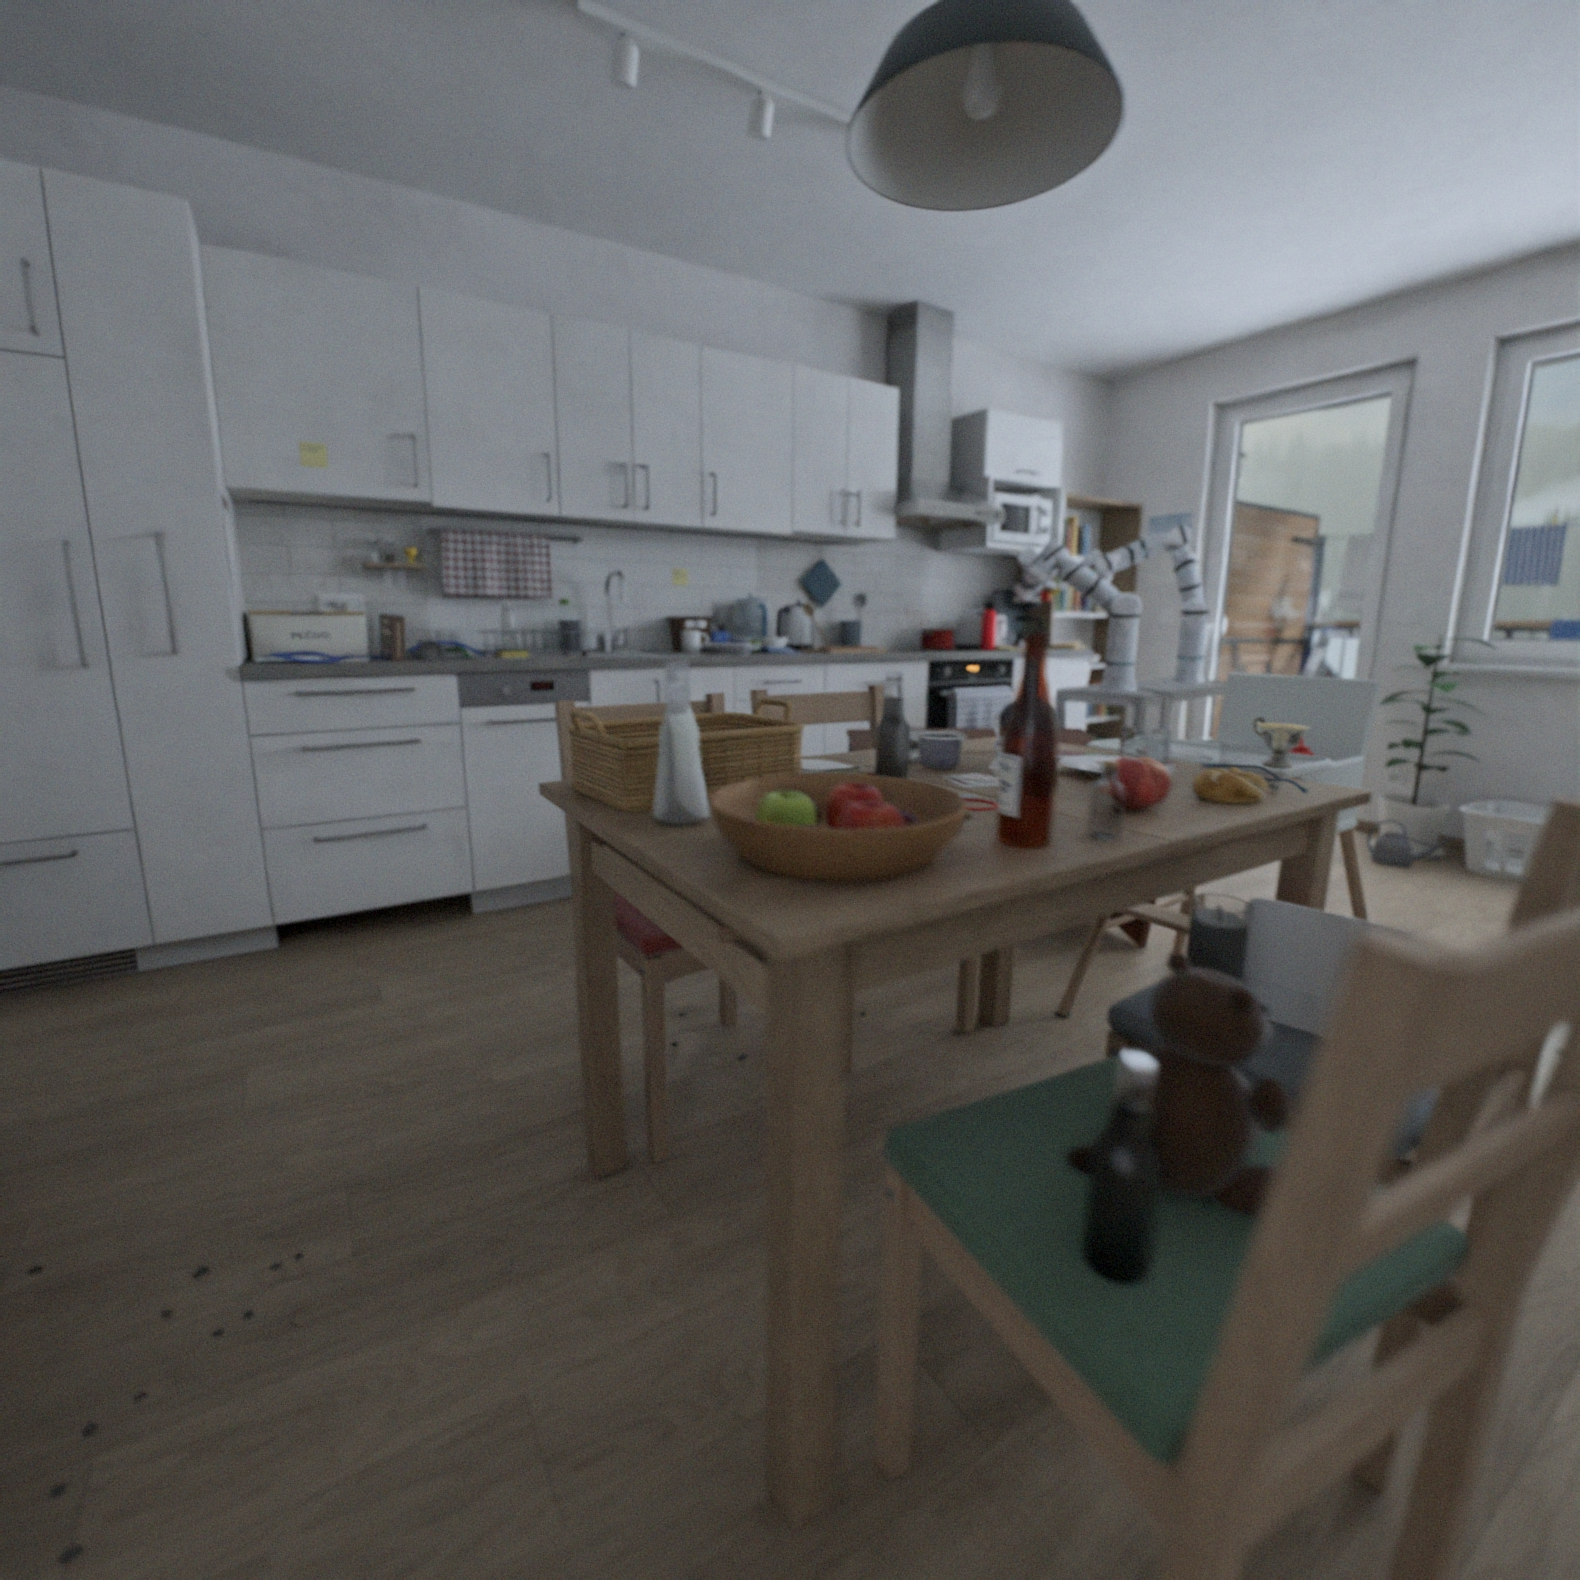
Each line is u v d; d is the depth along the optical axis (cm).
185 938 224.3
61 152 223.6
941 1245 77.4
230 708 221.2
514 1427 96.8
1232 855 115.9
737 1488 89.9
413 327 252.4
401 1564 81.8
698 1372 104.5
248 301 228.4
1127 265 329.4
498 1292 117.0
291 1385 101.7
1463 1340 63.4
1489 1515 85.8
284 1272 119.9
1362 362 370.2
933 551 428.8
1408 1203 47.6
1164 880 106.8
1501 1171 53.7
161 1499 87.4
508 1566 81.8
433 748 252.5
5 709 195.2
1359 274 333.1
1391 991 37.6
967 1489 89.8
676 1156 148.2
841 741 342.1
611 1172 143.3
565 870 283.7
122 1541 83.0
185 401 204.4
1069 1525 85.9
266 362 233.3
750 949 85.6
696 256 324.7
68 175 184.7
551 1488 89.7
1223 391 427.5
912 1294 86.3
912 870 83.8
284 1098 165.2
